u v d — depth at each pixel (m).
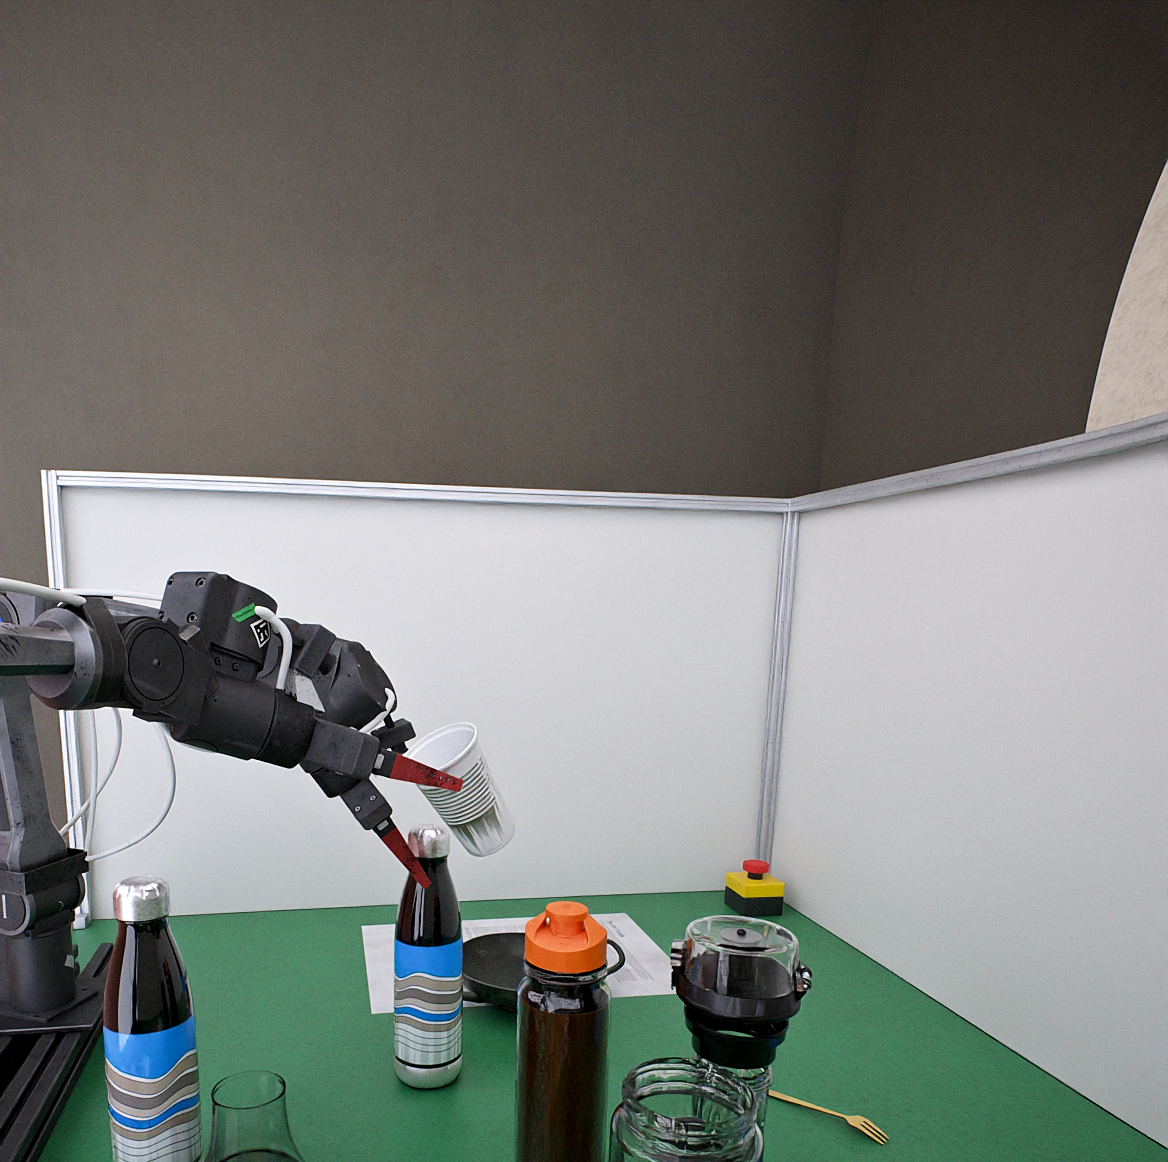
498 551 1.355
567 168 1.586
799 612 1.419
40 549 1.541
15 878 0.894
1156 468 0.814
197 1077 0.722
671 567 1.410
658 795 1.485
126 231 1.471
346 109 1.499
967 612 1.049
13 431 1.496
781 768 1.484
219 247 1.502
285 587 1.310
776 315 1.714
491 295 1.604
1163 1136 0.825
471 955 1.137
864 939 1.267
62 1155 0.779
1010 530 0.979
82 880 0.970
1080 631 0.891
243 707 0.587
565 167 1.585
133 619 0.513
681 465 1.736
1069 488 0.901
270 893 1.398
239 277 1.517
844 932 1.316
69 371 1.495
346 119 1.502
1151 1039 0.829
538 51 1.541
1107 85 1.219
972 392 1.382
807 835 1.409
